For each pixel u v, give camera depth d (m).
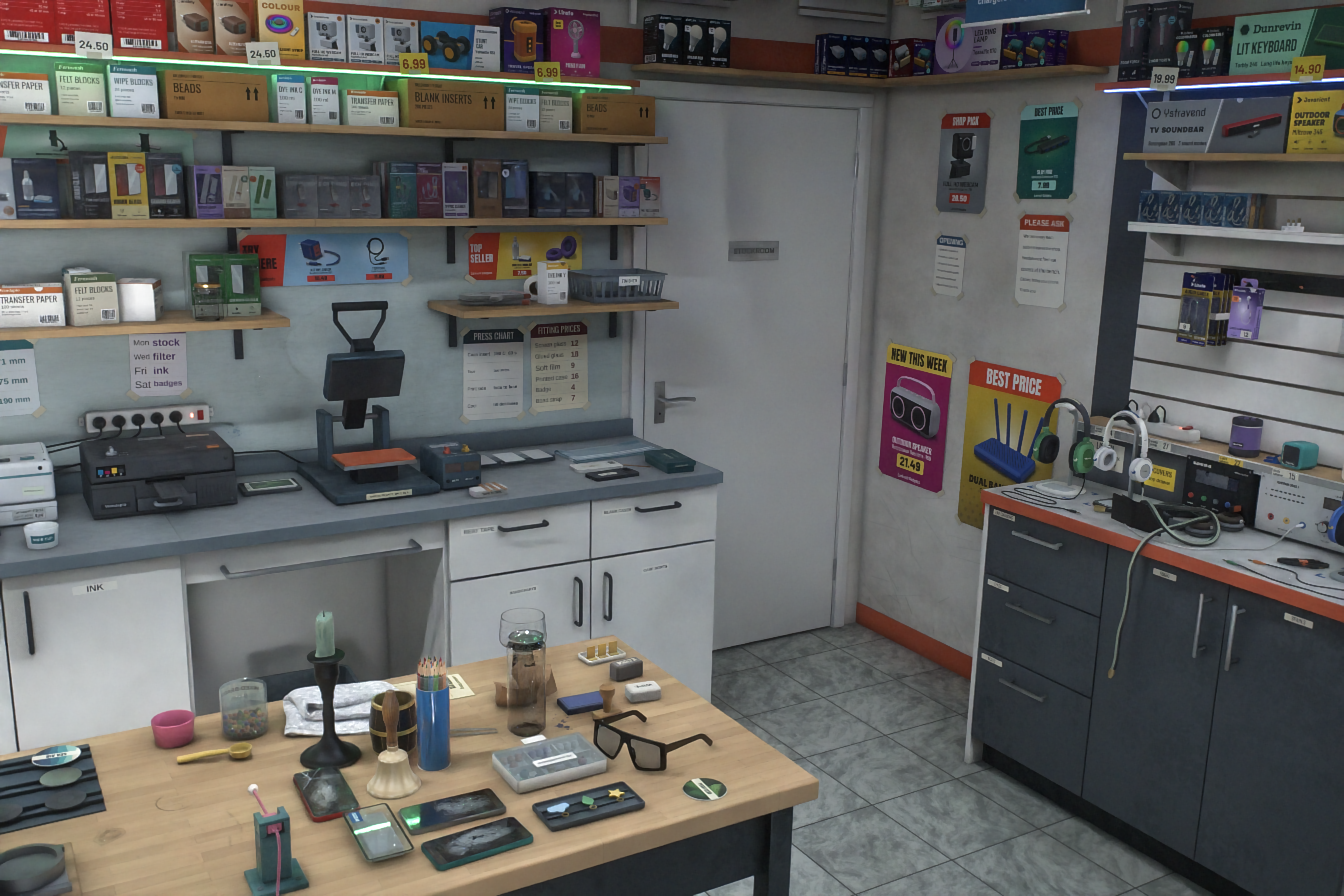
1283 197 3.300
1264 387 3.388
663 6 4.052
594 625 3.721
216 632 3.699
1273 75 3.097
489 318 3.962
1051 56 3.749
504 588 3.536
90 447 3.276
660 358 4.327
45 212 3.073
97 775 1.894
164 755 1.980
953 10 4.236
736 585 4.711
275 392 3.660
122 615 3.007
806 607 4.917
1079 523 3.360
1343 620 2.736
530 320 4.037
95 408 3.415
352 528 3.242
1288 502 3.209
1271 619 2.913
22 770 1.911
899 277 4.634
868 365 4.821
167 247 3.425
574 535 3.620
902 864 3.304
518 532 3.522
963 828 3.492
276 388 3.659
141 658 3.052
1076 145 3.861
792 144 4.427
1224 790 3.070
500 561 3.512
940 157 4.381
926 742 4.014
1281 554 3.102
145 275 3.411
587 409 4.216
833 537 4.914
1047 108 3.943
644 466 3.860
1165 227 3.437
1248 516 3.325
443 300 3.855
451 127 3.563
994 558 3.683
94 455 3.188
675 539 3.809
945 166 4.364
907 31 4.467
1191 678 3.122
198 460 3.267
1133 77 3.472
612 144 4.047
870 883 3.213
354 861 1.692
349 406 3.585
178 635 3.087
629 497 3.691
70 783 1.875
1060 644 3.490
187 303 3.387
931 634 4.674
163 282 3.438
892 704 4.294
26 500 3.101
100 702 3.023
